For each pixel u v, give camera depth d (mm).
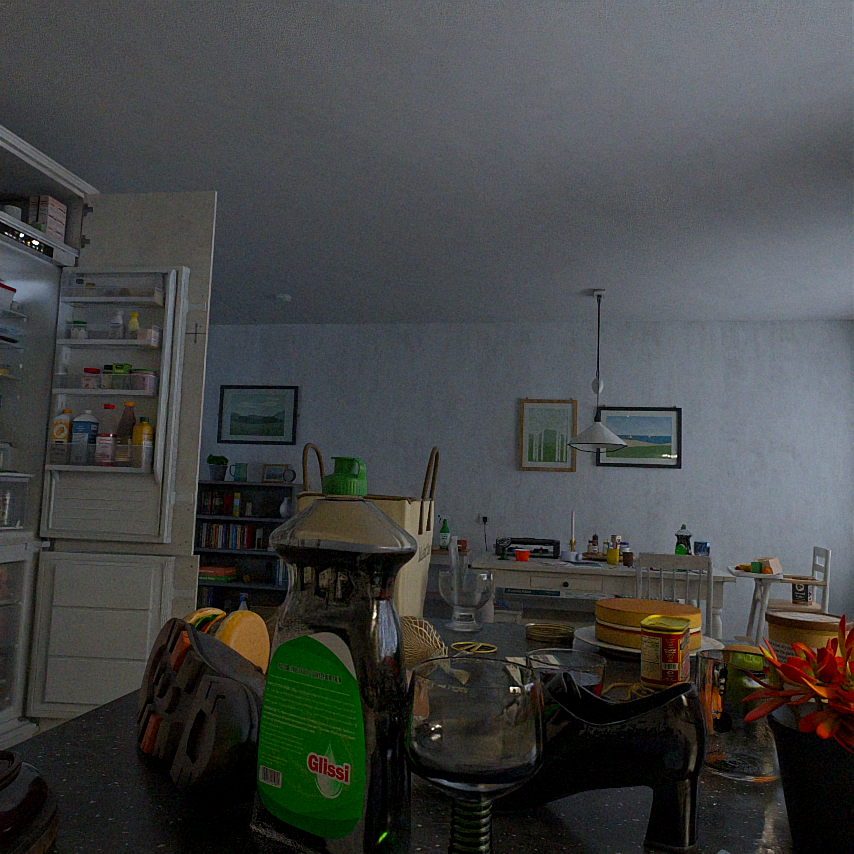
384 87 2469
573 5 2023
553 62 2291
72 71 2445
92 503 2869
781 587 5165
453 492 5676
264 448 6010
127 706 794
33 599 2896
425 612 5626
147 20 2160
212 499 5877
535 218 3575
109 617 2814
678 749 509
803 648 565
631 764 520
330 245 4083
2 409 2990
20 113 2739
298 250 4190
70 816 529
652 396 5463
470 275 4540
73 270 2953
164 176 3251
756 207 3342
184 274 2907
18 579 2860
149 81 2488
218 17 2134
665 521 5357
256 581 5793
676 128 2666
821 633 747
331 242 4033
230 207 3583
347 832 442
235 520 5970
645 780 515
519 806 548
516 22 2105
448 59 2297
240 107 2635
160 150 2999
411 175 3145
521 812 565
